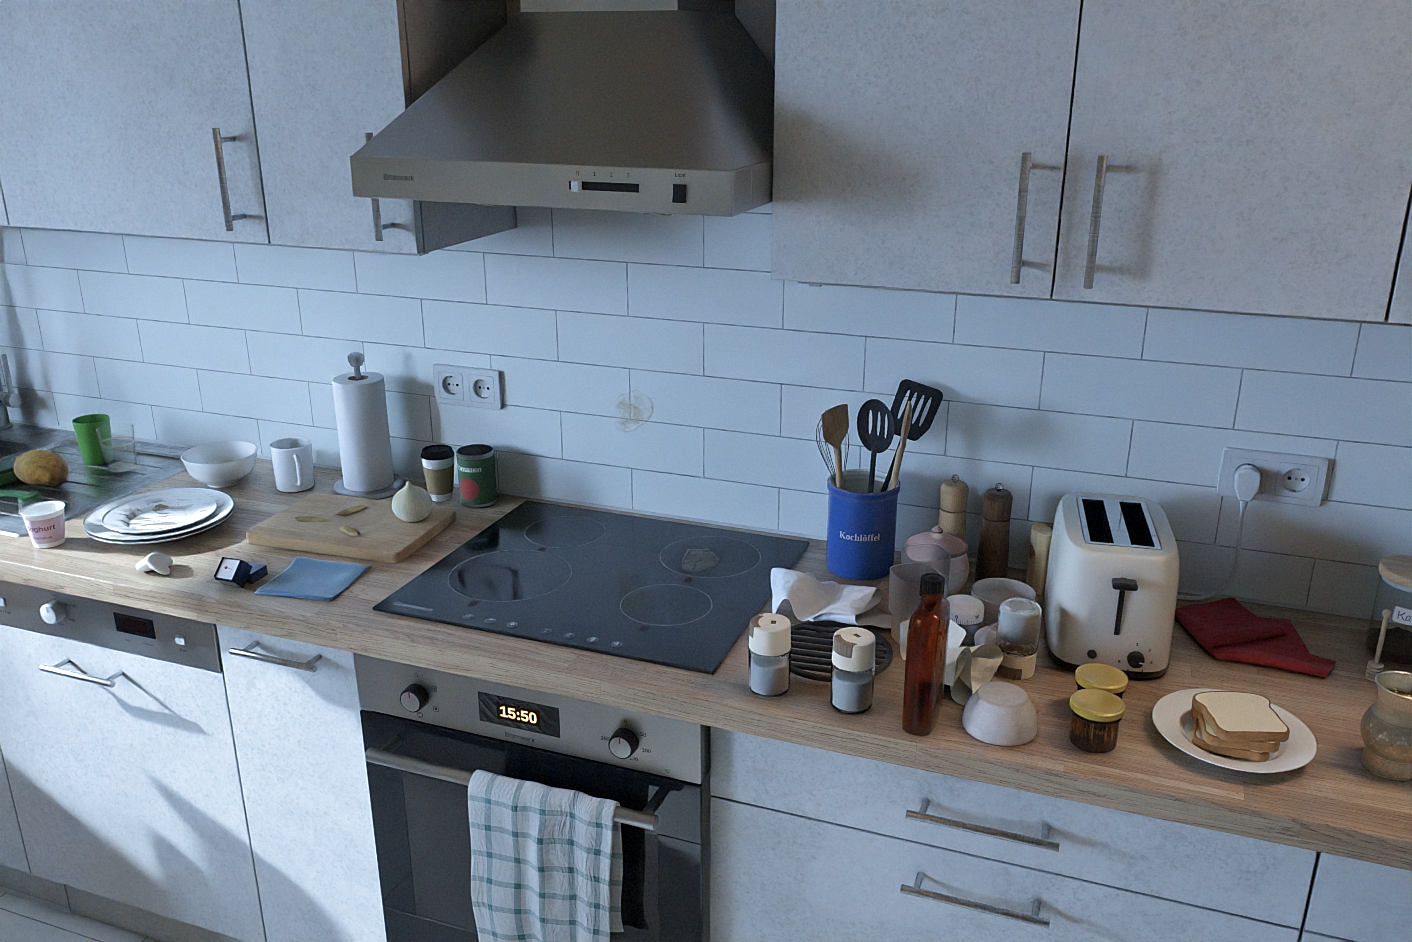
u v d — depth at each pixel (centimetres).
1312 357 178.4
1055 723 158.4
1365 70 137.0
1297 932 147.9
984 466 202.2
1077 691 154.3
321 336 243.6
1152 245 151.3
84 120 206.4
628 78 165.5
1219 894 150.0
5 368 271.3
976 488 204.0
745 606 190.0
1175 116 145.5
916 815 157.3
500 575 201.1
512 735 180.4
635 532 218.9
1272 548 189.6
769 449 215.6
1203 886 150.4
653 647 177.1
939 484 206.1
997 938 164.1
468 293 227.7
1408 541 182.0
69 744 224.6
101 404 272.5
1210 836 147.8
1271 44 139.5
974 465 202.8
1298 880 145.6
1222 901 150.1
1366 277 143.8
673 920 180.9
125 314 260.9
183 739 212.2
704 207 154.4
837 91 159.0
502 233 220.8
